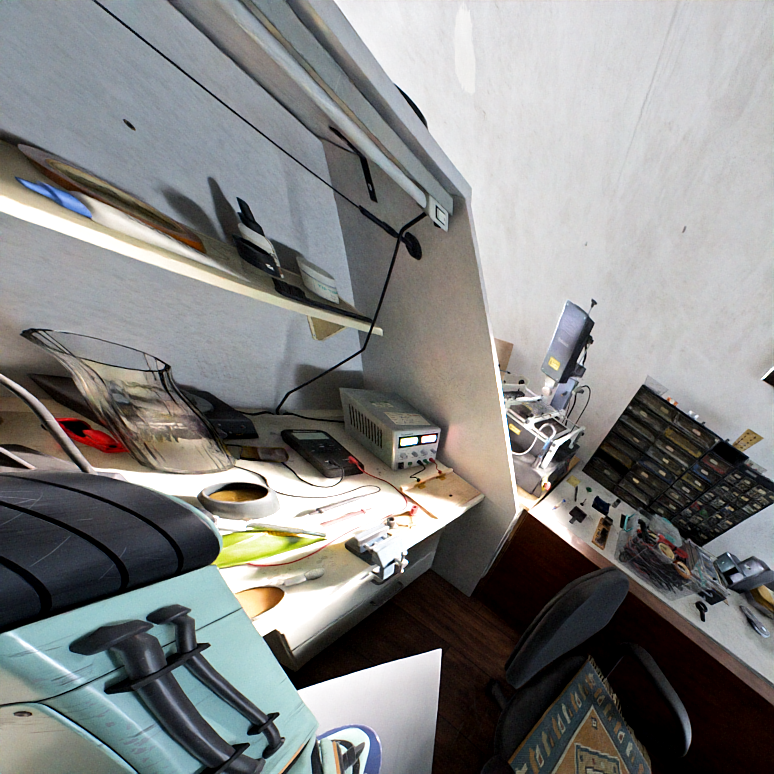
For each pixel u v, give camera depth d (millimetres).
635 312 1221
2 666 135
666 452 1293
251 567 474
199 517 160
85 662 144
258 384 686
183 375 611
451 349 678
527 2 1055
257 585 460
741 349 1150
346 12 1257
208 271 471
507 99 1139
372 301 706
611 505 1394
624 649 884
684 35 959
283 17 349
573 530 1028
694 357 1214
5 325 505
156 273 539
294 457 655
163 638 159
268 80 518
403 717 513
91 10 456
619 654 901
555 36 1049
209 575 168
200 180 528
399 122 428
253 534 458
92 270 512
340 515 599
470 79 1164
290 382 724
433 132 1268
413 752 493
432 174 506
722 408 1264
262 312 629
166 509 153
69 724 150
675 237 1086
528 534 941
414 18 1179
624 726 861
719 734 998
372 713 500
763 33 919
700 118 986
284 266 619
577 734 769
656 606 871
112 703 152
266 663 197
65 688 143
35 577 131
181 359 599
